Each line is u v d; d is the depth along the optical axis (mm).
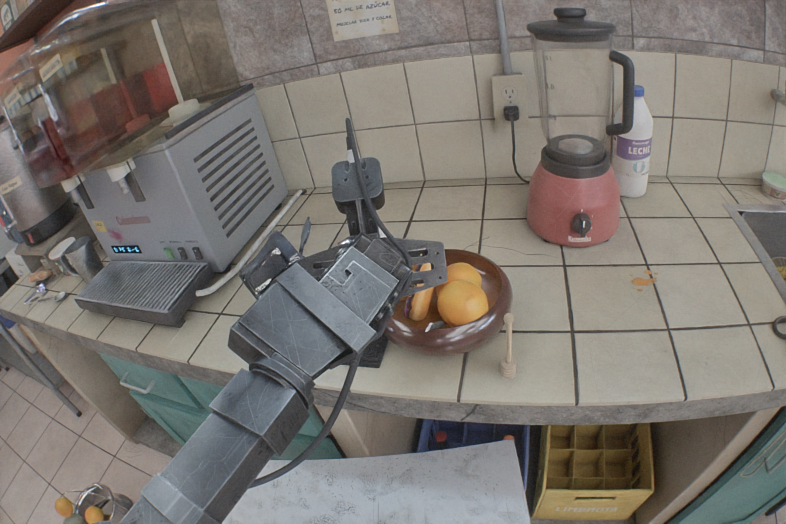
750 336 414
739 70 589
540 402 452
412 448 1079
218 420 211
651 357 453
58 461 1416
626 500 780
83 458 1434
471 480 529
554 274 631
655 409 413
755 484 518
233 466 184
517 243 719
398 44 821
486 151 904
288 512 533
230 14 856
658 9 604
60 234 1031
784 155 641
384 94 885
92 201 793
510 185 897
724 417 523
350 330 255
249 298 747
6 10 813
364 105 914
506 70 761
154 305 695
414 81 849
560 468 1072
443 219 835
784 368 350
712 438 551
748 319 437
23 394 1842
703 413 397
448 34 780
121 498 1000
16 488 1254
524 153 881
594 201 612
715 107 661
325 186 1081
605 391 436
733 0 517
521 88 753
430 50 812
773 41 521
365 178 379
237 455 190
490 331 505
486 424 1218
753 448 456
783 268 569
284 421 211
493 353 533
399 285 327
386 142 958
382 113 915
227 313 722
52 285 990
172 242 789
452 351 503
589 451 1013
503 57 748
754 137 656
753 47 554
